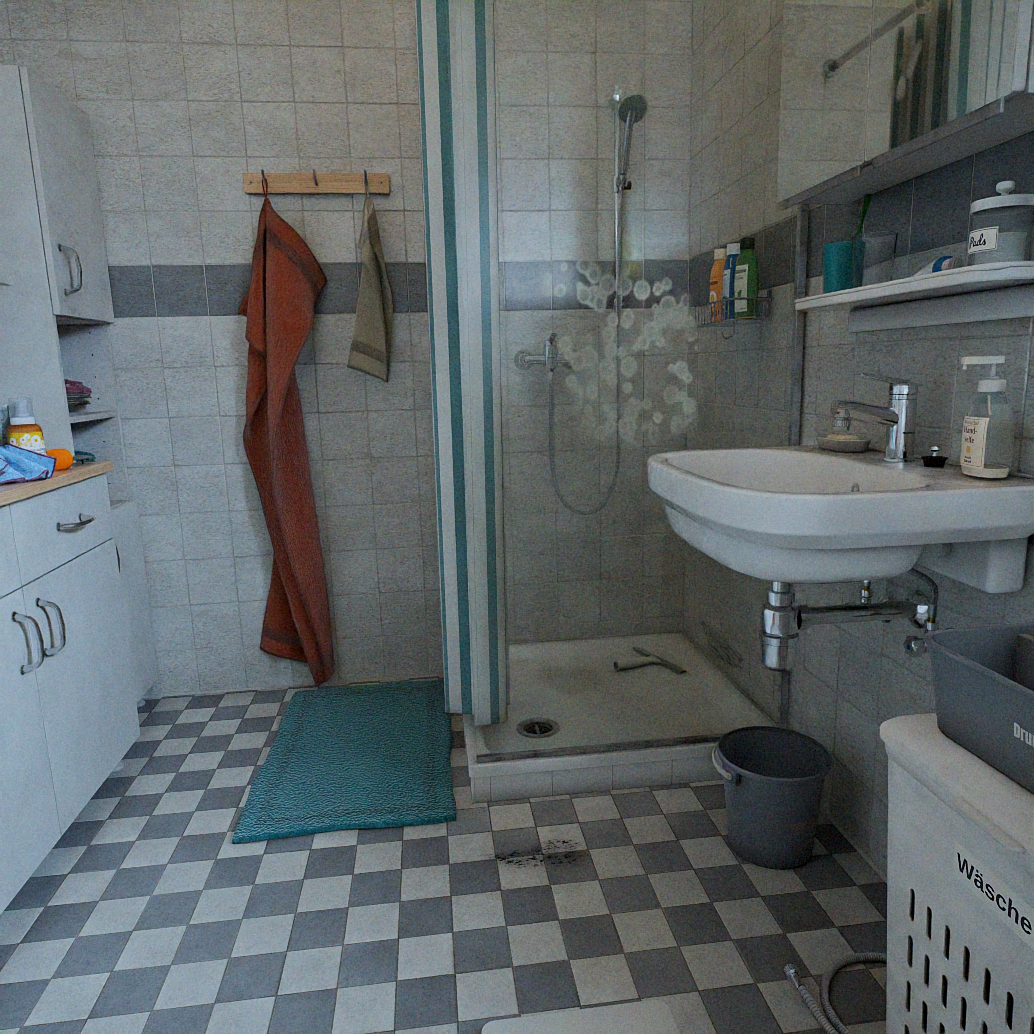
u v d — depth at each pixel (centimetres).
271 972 132.7
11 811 143.4
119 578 198.2
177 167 221.0
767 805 152.1
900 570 107.5
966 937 79.0
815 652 175.7
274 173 222.4
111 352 226.0
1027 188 108.4
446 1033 119.5
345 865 161.0
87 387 220.8
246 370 233.8
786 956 133.1
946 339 126.9
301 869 160.1
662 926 141.0
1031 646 86.6
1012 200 99.9
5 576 145.4
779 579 108.5
